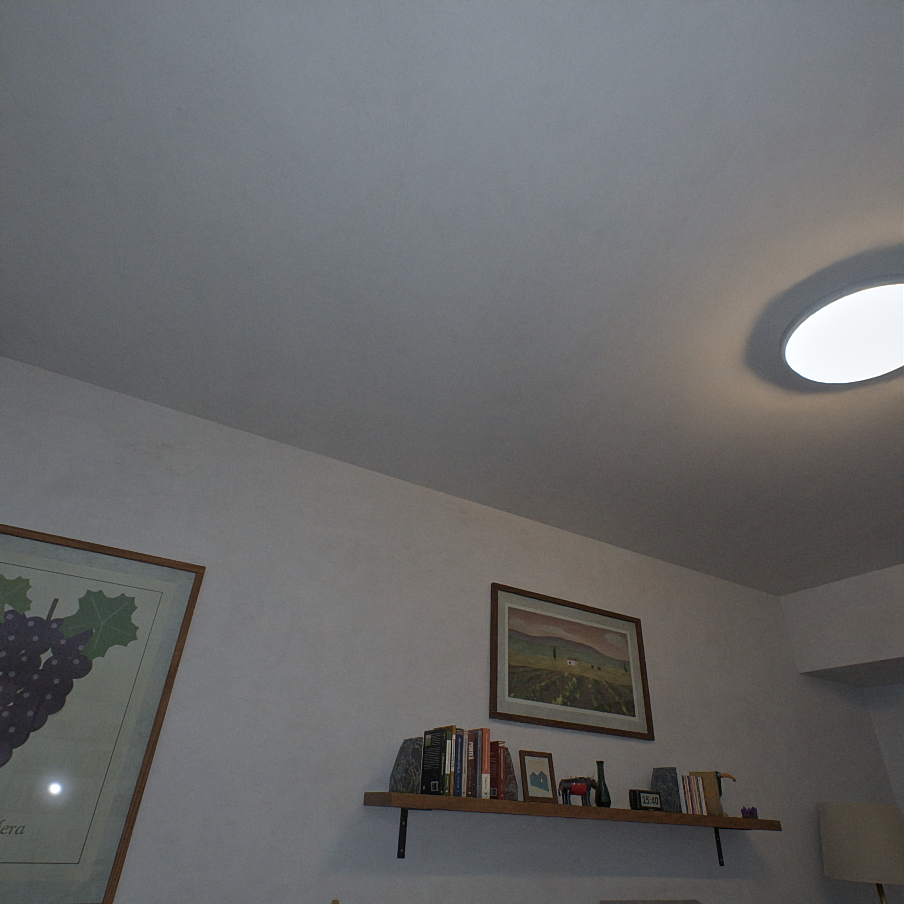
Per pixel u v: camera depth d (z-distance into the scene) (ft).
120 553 5.747
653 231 4.413
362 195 4.271
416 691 6.730
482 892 6.159
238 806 5.414
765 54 3.381
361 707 6.346
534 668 7.629
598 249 4.574
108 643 5.427
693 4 3.193
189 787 5.292
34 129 3.972
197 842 5.154
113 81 3.680
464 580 7.703
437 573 7.542
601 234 4.457
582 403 6.262
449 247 4.625
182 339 5.698
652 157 3.927
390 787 5.917
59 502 5.744
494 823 6.531
